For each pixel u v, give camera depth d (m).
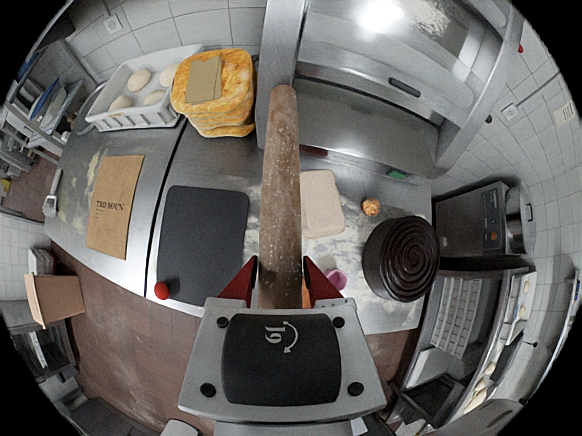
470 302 0.770
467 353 0.635
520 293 0.351
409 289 0.344
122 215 0.375
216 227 0.397
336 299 0.108
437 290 1.077
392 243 0.358
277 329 0.057
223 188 0.419
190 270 0.373
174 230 0.385
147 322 1.029
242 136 0.427
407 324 0.397
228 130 0.413
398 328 0.394
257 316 0.067
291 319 0.065
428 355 0.939
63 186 0.354
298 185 0.186
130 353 0.924
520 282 0.378
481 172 0.787
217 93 0.262
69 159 0.375
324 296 0.115
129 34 0.284
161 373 0.936
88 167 0.384
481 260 1.081
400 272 0.345
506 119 0.344
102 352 0.841
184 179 0.414
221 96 0.267
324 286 0.125
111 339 0.914
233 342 0.051
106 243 0.354
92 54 0.270
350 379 0.050
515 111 0.268
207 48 0.454
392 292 0.334
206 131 0.409
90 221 0.355
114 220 0.369
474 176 0.865
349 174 0.457
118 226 0.368
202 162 0.426
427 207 0.467
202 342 0.064
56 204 0.336
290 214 0.165
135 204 0.388
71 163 0.374
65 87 0.329
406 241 0.363
